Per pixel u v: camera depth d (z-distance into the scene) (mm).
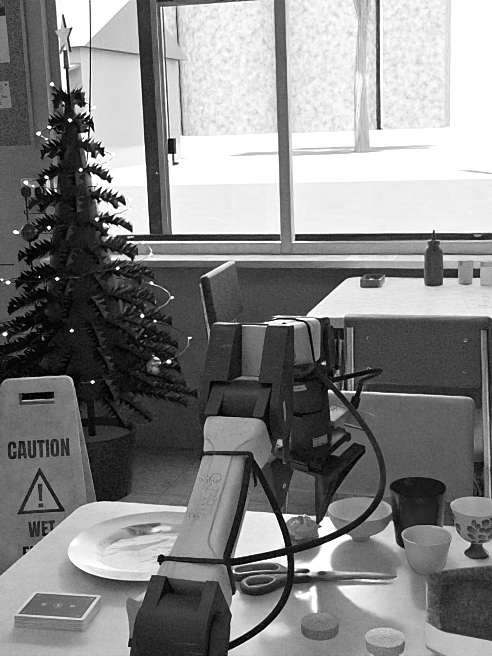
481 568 1284
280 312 3985
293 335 1119
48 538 1473
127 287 3809
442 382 2565
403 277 3826
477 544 1359
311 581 1306
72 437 2929
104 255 3522
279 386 1076
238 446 1041
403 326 2542
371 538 1431
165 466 3987
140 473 3918
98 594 1292
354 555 1378
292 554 1020
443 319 2511
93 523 1522
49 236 4185
